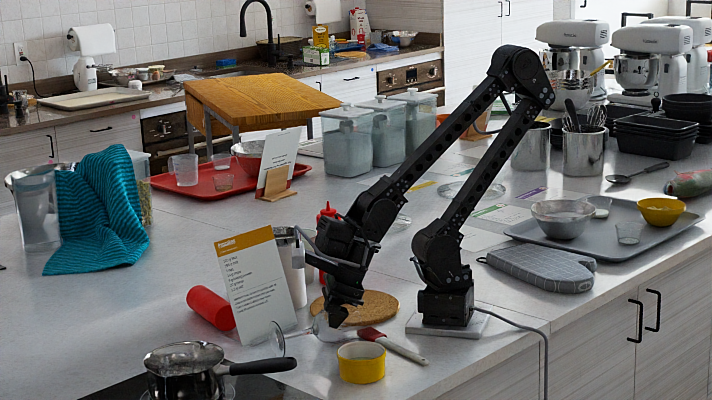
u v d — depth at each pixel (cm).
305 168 332.0
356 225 191.6
